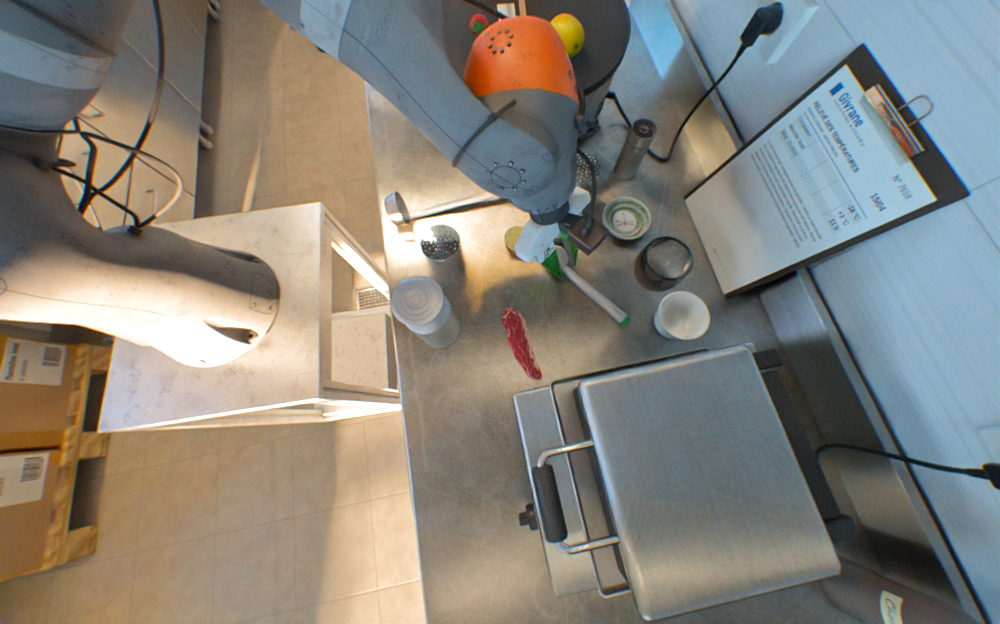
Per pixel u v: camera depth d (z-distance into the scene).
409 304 0.490
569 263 0.696
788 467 0.390
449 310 0.547
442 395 0.625
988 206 0.369
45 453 1.274
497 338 0.654
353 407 1.346
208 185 1.838
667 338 0.648
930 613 0.397
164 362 0.677
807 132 0.512
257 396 0.655
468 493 0.577
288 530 1.357
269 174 1.852
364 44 0.305
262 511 1.378
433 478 0.585
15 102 0.301
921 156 0.408
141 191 1.370
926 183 0.407
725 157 0.681
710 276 0.683
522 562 0.547
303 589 1.299
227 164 1.875
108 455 1.450
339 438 1.454
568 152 0.398
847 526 0.403
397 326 0.664
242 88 2.033
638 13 0.869
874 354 0.510
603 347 0.645
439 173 0.765
